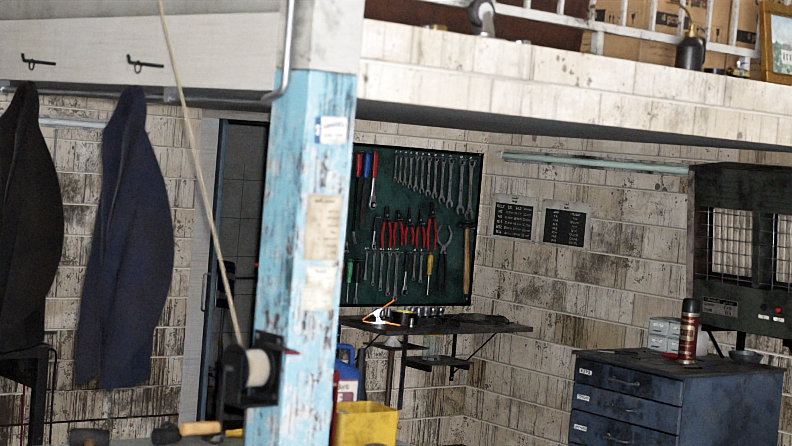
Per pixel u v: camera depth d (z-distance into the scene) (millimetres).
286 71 3203
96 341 3603
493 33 3541
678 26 4101
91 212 6469
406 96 3356
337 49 3212
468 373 6691
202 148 6815
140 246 3544
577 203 6195
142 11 3781
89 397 6553
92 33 3940
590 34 4191
